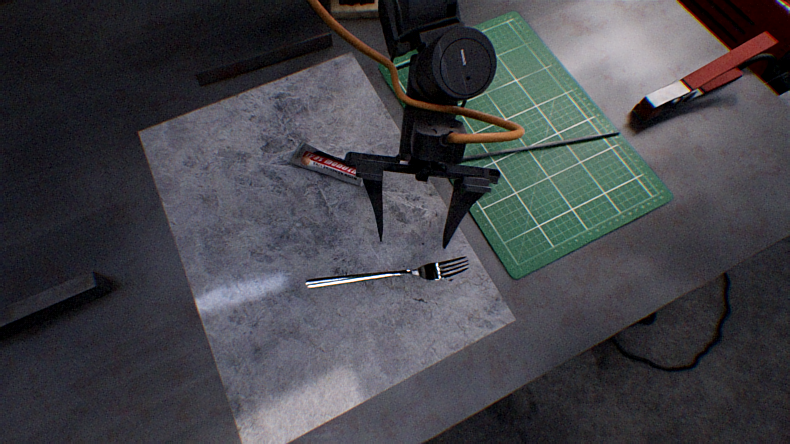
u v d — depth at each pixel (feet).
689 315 4.405
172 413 1.488
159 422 1.477
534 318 1.619
